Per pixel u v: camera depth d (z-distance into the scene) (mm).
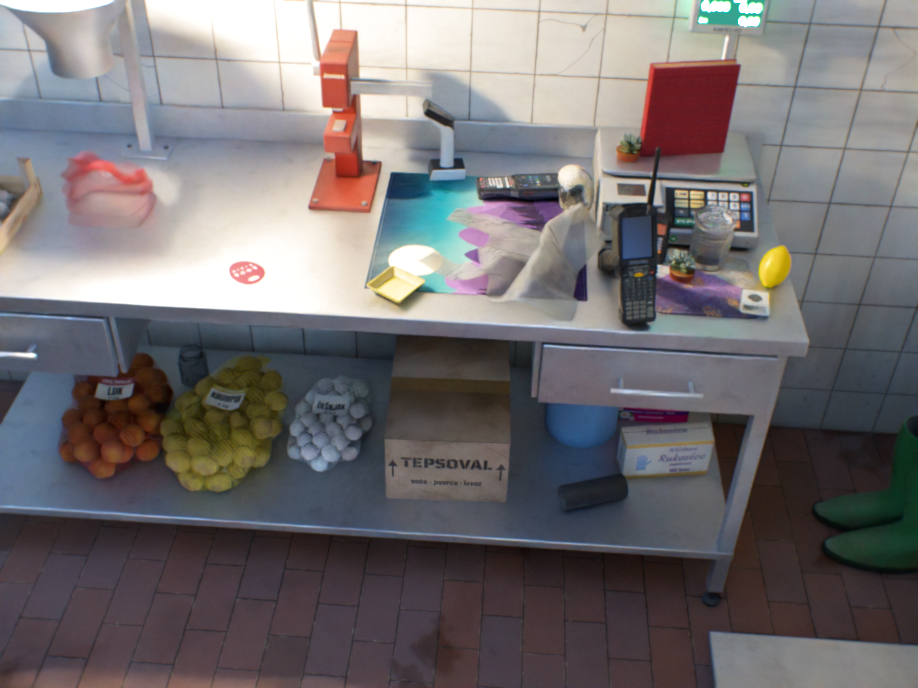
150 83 2596
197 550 2748
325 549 2758
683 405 2198
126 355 2268
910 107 2502
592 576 2707
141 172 2332
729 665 2404
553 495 2652
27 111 2646
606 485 2602
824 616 2625
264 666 2485
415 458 2545
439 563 2730
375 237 2332
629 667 2502
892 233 2716
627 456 2646
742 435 3118
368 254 2280
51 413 2846
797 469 3015
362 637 2552
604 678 2478
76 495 2621
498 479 2581
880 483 2979
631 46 2455
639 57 2471
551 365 2156
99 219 2366
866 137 2557
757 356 2112
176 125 2642
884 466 3031
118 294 2153
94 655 2499
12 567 2694
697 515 2610
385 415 2865
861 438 3118
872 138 2557
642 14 2407
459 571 2711
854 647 2449
